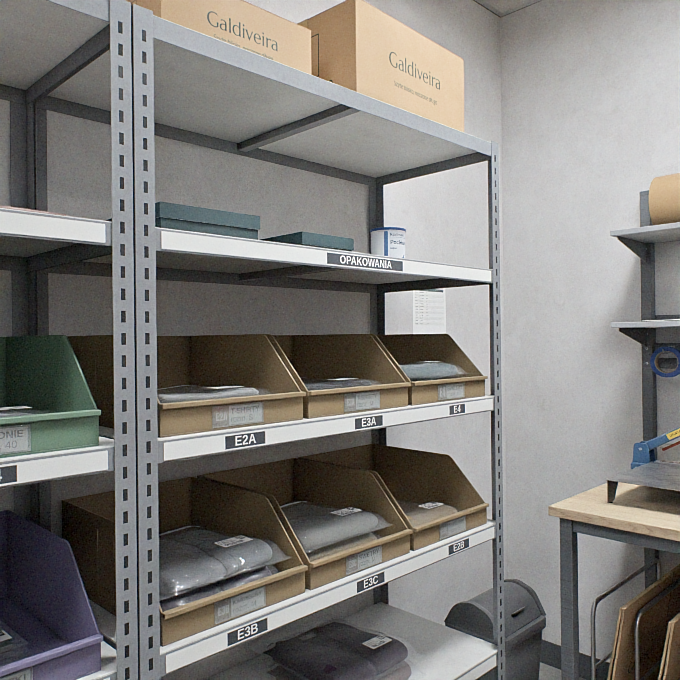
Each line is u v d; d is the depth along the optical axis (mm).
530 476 2835
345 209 2212
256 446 1299
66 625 1183
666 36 2426
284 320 2015
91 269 1567
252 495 1539
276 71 1346
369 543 1553
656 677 2120
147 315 1131
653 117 2461
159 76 1397
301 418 1410
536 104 2804
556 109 2739
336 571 1480
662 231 2163
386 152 1987
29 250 1358
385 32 1669
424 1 2535
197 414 1226
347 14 1600
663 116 2435
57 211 1528
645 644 1990
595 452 2628
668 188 2190
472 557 2727
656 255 2456
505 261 2917
